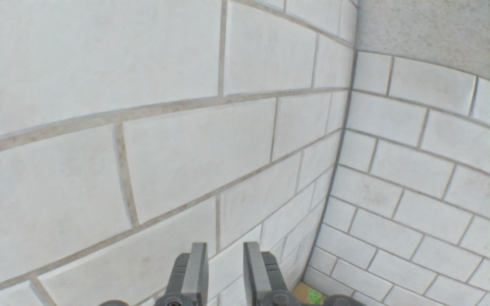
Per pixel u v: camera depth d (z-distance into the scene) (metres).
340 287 0.496
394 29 0.306
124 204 0.125
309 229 0.448
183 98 0.136
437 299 0.323
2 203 0.069
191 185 0.162
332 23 0.263
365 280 0.445
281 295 0.063
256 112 0.195
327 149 0.375
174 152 0.143
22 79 0.067
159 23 0.108
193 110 0.146
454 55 0.250
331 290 0.517
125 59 0.101
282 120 0.232
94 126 0.101
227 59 0.154
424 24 0.269
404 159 0.347
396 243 0.382
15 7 0.053
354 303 0.058
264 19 0.167
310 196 0.378
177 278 0.079
